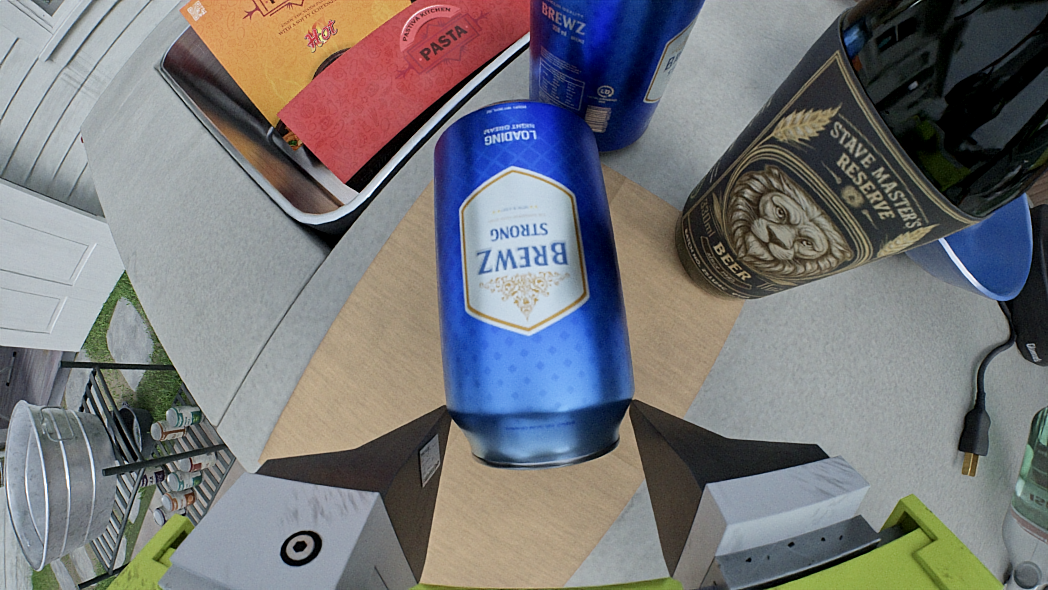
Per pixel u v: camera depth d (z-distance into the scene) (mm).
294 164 385
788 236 85
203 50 254
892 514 54
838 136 55
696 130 177
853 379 154
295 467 71
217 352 166
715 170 114
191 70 254
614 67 110
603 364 97
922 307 158
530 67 140
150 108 204
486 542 145
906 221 52
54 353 1137
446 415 119
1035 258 121
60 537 315
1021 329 138
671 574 73
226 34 227
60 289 872
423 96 189
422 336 160
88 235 895
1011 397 142
